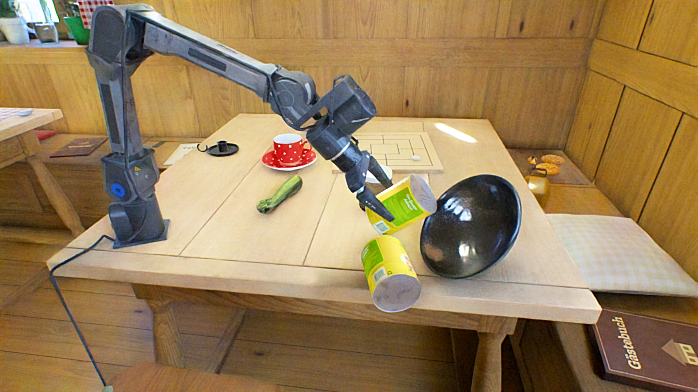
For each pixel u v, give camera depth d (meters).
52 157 1.983
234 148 1.217
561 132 1.914
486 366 0.814
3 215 2.203
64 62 2.109
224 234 0.797
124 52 0.562
